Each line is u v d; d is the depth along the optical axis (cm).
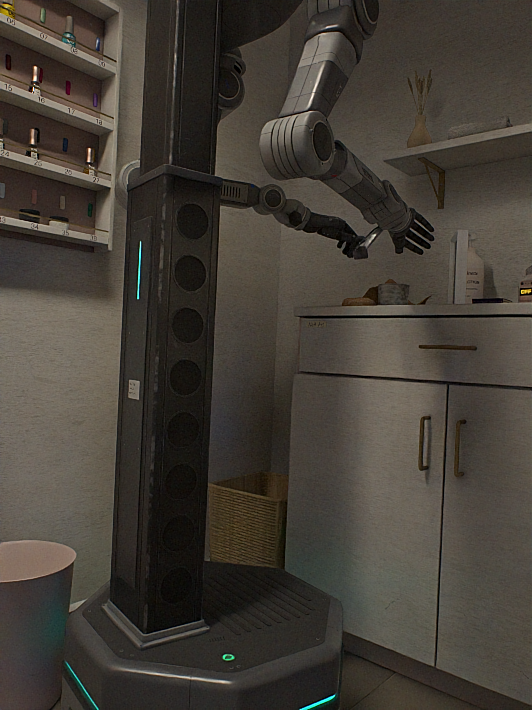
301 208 137.0
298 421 152.2
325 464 146.4
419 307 131.1
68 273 143.7
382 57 181.7
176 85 98.0
